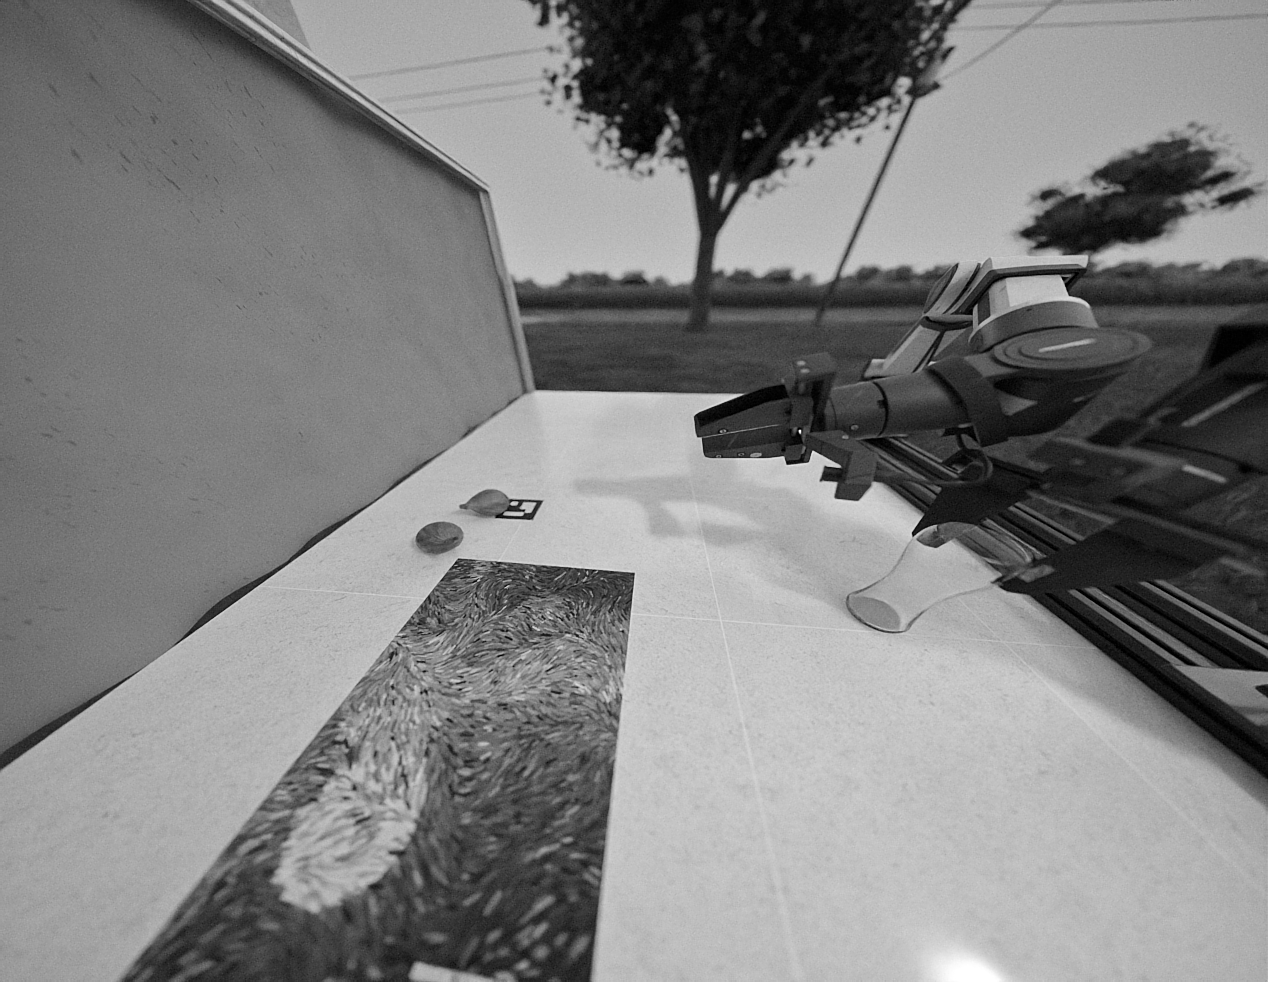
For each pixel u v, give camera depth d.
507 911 0.152
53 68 0.205
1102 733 0.213
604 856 0.167
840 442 0.225
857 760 0.201
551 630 0.282
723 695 0.235
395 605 0.307
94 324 0.230
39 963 0.141
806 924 0.148
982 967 0.139
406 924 0.149
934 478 0.505
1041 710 0.225
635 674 0.249
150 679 0.248
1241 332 0.164
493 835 0.174
